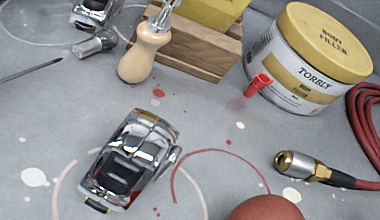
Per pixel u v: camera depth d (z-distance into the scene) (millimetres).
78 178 218
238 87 359
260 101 360
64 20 308
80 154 230
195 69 330
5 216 178
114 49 313
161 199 236
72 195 208
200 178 263
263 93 365
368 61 353
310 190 308
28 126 224
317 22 352
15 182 195
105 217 209
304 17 343
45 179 205
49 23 297
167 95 305
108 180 192
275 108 364
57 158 220
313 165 295
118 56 309
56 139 229
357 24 498
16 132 217
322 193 312
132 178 187
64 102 251
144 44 251
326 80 322
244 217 204
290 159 291
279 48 334
